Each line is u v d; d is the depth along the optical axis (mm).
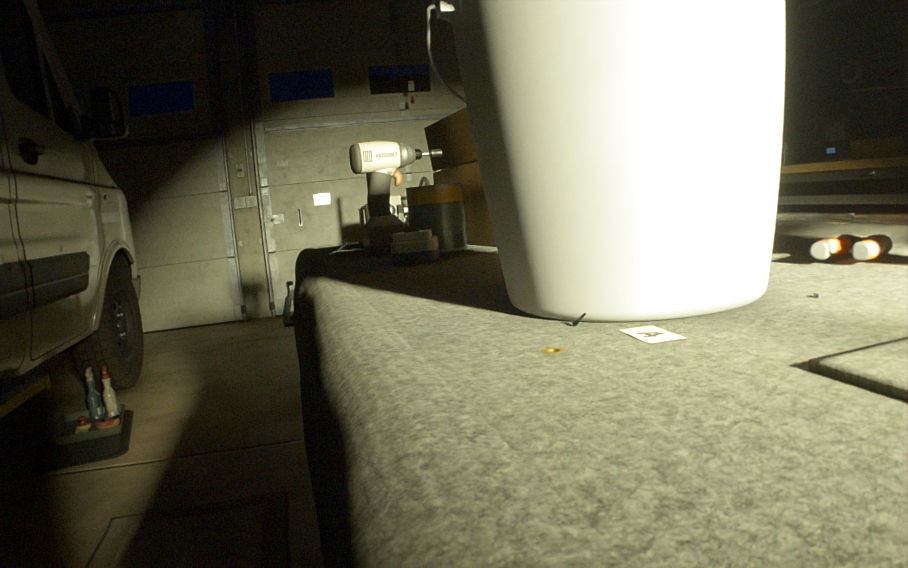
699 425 227
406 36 5684
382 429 264
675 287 401
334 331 504
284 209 5590
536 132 406
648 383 285
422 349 398
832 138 2568
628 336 380
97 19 4940
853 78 2542
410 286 719
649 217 390
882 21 2386
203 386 3393
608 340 375
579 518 170
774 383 263
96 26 4946
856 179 2124
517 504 180
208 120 5314
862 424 207
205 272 5467
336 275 921
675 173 380
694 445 210
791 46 2679
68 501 1956
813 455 189
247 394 3170
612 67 369
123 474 2179
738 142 384
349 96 5619
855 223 1076
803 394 245
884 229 919
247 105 5451
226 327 5341
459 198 1181
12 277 1989
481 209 1228
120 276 3433
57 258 2435
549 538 159
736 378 276
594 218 401
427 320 497
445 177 1408
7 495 2016
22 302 2061
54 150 2544
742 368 290
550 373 318
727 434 215
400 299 624
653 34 359
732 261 405
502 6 396
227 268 5516
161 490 2025
